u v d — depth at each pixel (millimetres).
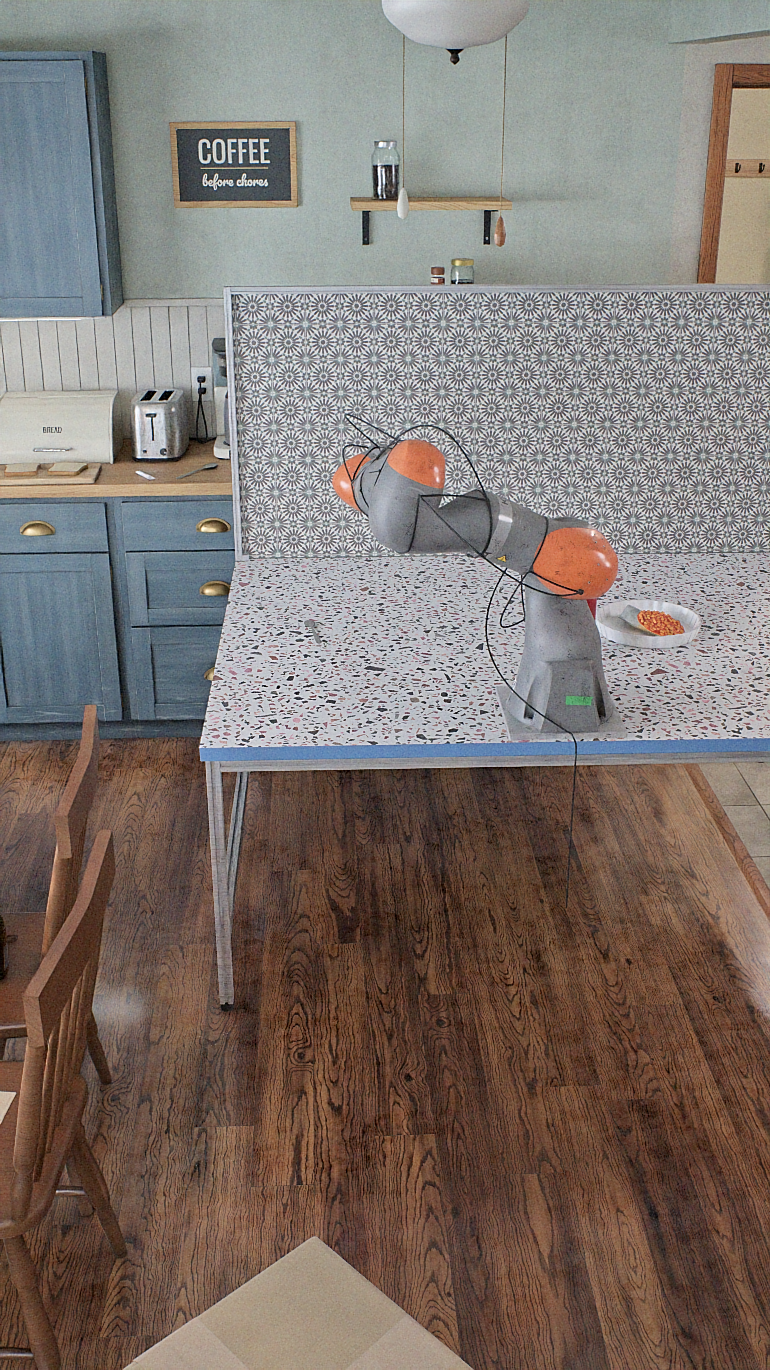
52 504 4182
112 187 4306
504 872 3821
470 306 3868
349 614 3702
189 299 4504
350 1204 2677
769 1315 2429
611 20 4249
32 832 4028
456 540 2769
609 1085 2999
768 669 3348
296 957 3446
